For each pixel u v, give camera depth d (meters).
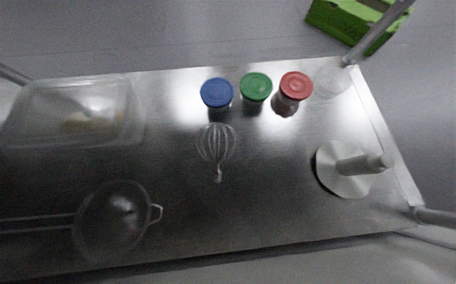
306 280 0.267
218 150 0.423
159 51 0.903
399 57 0.899
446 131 0.741
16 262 0.337
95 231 0.358
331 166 0.399
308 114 0.466
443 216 0.325
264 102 0.479
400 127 0.747
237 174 0.404
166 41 0.931
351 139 0.439
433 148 0.712
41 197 0.382
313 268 0.299
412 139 0.726
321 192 0.390
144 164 0.412
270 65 0.530
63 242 0.350
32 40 0.927
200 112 0.466
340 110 0.471
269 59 0.888
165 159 0.416
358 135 0.444
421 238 0.366
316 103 0.479
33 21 0.983
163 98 0.482
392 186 0.396
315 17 0.938
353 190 0.379
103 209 0.374
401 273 0.258
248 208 0.377
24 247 0.347
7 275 0.329
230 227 0.363
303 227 0.364
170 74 0.514
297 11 1.032
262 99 0.416
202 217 0.369
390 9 0.383
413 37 0.956
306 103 0.479
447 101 0.799
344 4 0.829
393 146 0.433
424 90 0.822
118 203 0.379
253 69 0.523
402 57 0.900
